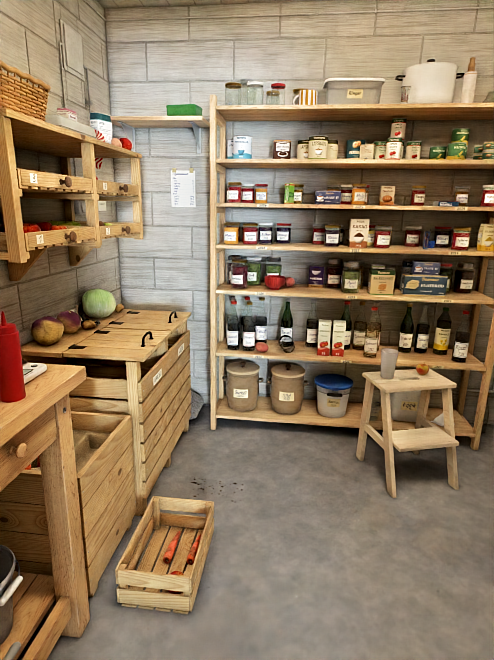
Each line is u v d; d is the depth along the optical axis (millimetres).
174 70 2532
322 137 2259
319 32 2393
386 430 2149
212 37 2463
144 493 1934
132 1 2405
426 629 1466
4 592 1177
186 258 2816
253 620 1485
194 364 3003
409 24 2333
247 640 1417
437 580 1659
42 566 1512
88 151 1610
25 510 1457
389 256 2655
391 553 1784
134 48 2527
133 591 1504
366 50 2388
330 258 2620
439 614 1521
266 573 1675
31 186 1276
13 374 1011
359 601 1564
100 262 2604
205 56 2493
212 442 2595
